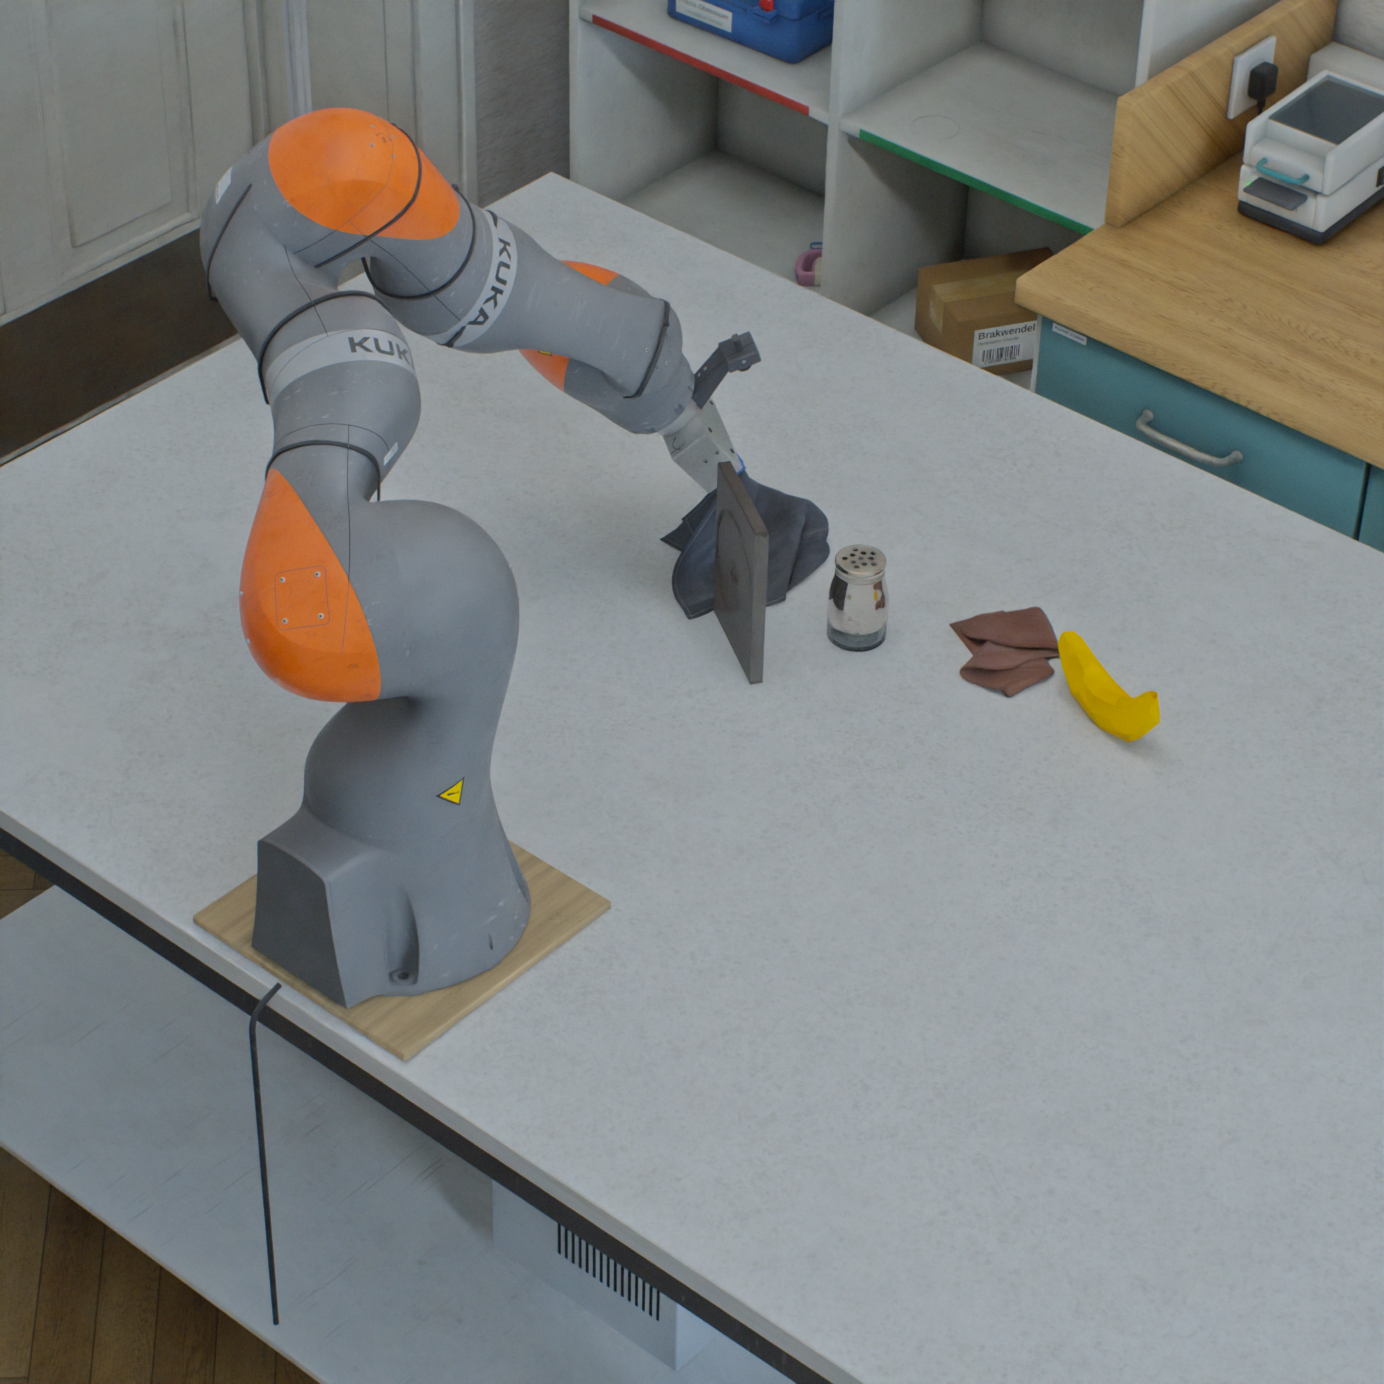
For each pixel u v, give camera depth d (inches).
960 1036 121.70
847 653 139.61
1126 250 161.28
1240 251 161.42
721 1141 117.30
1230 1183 116.20
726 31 185.84
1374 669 139.47
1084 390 160.33
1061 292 158.10
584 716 135.94
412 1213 146.78
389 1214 146.71
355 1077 122.64
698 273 163.41
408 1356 140.41
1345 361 153.81
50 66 197.63
